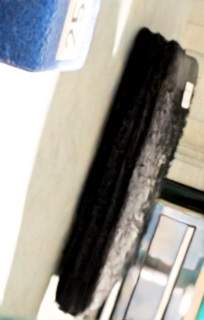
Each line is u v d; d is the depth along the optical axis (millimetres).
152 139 395
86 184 409
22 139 278
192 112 2372
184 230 1754
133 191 402
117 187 396
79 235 408
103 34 334
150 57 388
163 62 388
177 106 416
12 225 305
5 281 324
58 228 383
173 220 1762
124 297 1799
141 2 381
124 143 395
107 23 334
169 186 2217
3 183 275
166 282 1769
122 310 1801
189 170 2199
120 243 414
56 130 317
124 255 437
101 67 351
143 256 1784
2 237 298
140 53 393
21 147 280
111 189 401
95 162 411
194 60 465
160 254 1772
